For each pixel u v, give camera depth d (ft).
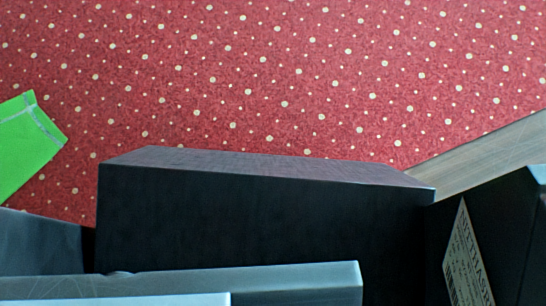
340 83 3.953
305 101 3.921
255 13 4.163
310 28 4.102
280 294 0.216
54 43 4.164
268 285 0.218
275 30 4.109
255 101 3.937
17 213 0.363
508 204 0.313
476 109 3.848
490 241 0.342
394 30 4.068
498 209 0.328
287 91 3.951
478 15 4.081
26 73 4.094
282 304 0.219
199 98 3.964
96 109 3.973
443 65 3.963
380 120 3.852
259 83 3.980
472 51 3.989
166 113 3.939
